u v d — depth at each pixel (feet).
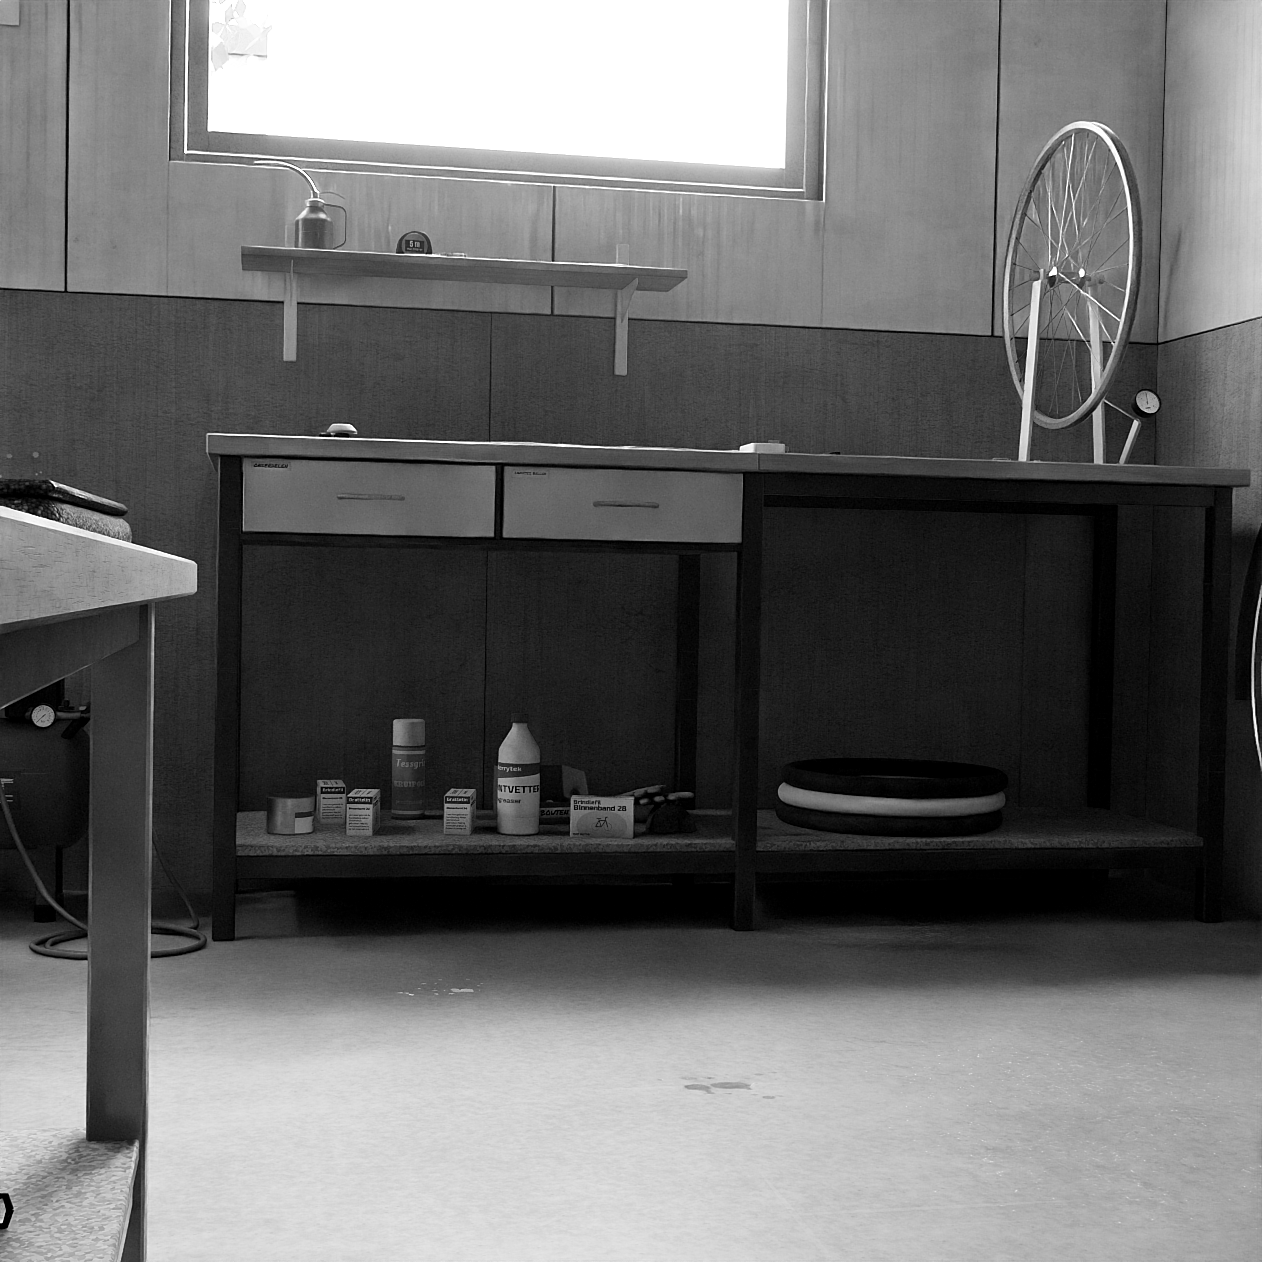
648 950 10.763
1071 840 11.864
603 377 13.041
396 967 10.154
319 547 12.690
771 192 13.407
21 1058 8.089
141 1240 5.263
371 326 12.714
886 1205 6.366
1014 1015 9.278
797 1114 7.452
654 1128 7.221
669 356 13.129
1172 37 13.692
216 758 10.767
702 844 11.387
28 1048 8.263
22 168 12.237
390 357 12.746
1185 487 11.928
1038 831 12.210
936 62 13.451
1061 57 13.638
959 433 13.570
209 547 12.546
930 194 13.472
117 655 5.199
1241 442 12.649
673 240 13.109
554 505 11.075
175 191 12.433
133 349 12.410
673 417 13.148
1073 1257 5.900
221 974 9.888
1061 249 13.683
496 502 11.059
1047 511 13.513
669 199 13.095
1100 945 11.182
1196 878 12.122
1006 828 12.335
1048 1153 6.995
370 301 12.708
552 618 13.021
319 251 11.987
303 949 10.601
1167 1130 7.326
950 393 13.548
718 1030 8.845
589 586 13.066
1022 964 10.562
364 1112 7.364
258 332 12.567
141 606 5.208
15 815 11.140
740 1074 8.050
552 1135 7.104
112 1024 5.226
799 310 13.305
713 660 13.258
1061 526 13.748
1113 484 11.832
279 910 11.841
